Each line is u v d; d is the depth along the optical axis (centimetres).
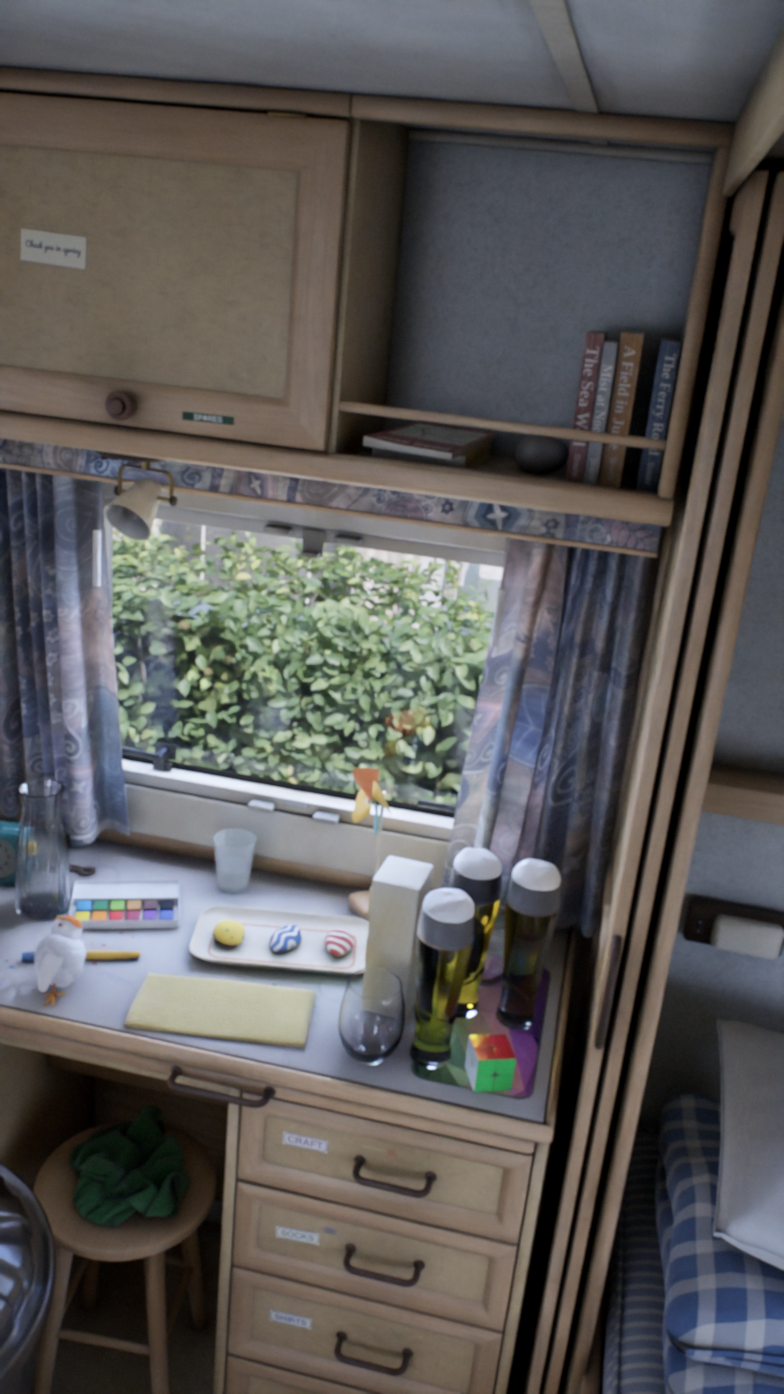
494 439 165.8
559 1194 175.5
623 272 155.2
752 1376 140.0
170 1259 196.8
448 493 139.1
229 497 160.6
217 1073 150.8
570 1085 192.8
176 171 134.4
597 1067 140.4
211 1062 149.2
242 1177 157.3
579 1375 154.9
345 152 129.6
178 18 95.8
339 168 130.0
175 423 143.5
